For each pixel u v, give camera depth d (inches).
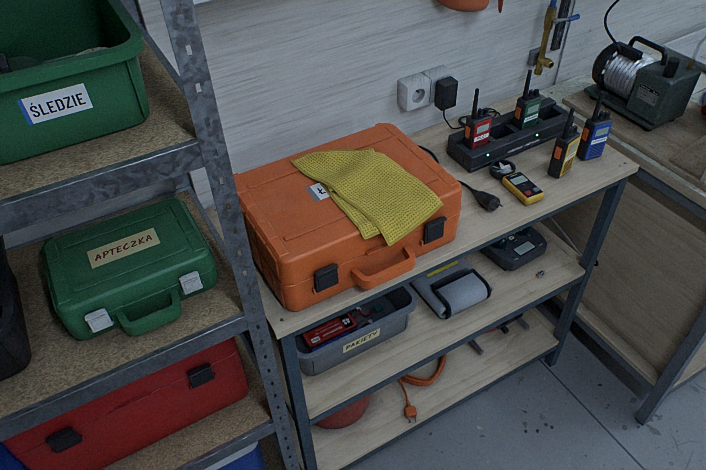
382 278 44.51
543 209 52.61
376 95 57.06
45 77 26.86
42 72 26.67
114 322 39.38
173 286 40.46
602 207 61.07
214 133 30.45
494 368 74.32
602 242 64.46
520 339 77.39
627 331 73.03
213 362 47.94
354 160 47.77
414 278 49.40
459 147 56.46
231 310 41.29
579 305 78.47
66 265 40.05
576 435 74.21
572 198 54.00
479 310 63.31
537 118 58.65
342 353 57.56
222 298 42.11
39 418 36.89
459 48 58.83
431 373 74.06
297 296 43.49
